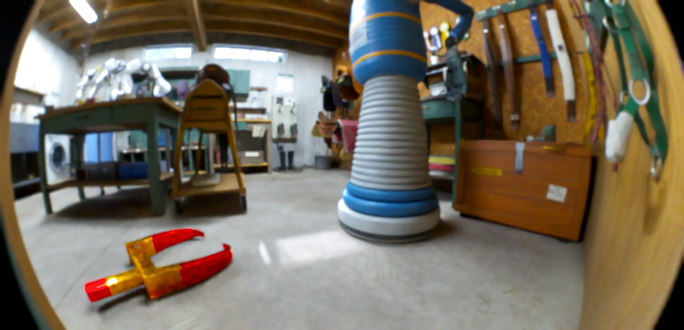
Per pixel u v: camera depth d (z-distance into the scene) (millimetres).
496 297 422
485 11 1245
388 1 819
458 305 435
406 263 701
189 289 445
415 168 930
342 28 3103
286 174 3034
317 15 2462
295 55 3529
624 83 97
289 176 2844
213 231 903
